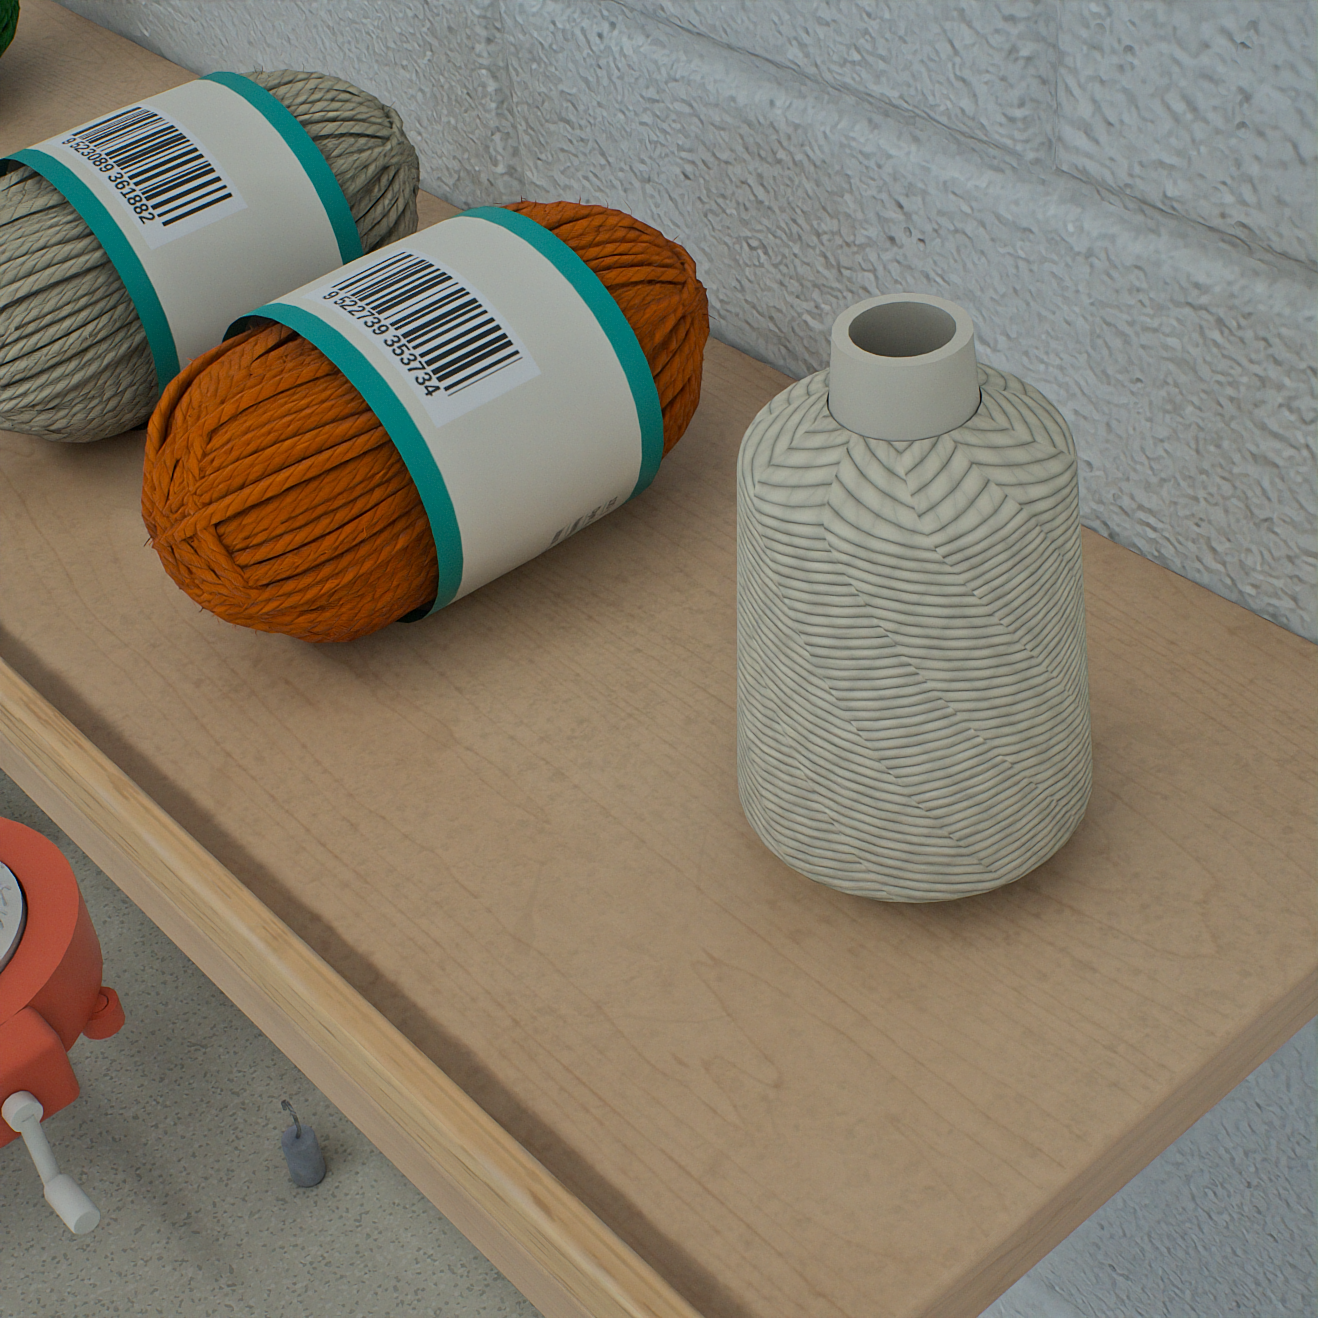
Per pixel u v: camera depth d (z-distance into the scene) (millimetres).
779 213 544
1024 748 386
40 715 463
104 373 540
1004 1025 392
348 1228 1052
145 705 488
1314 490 449
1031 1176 366
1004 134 470
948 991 400
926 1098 381
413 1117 377
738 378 571
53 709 464
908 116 495
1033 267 483
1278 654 464
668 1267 359
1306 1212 575
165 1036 1160
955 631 365
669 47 552
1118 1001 394
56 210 533
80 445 576
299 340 465
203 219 537
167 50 776
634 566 511
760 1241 361
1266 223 425
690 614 494
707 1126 381
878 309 370
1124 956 402
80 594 523
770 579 375
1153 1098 377
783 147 531
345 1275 1031
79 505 553
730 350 582
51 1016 1001
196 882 419
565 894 429
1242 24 407
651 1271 340
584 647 489
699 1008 402
